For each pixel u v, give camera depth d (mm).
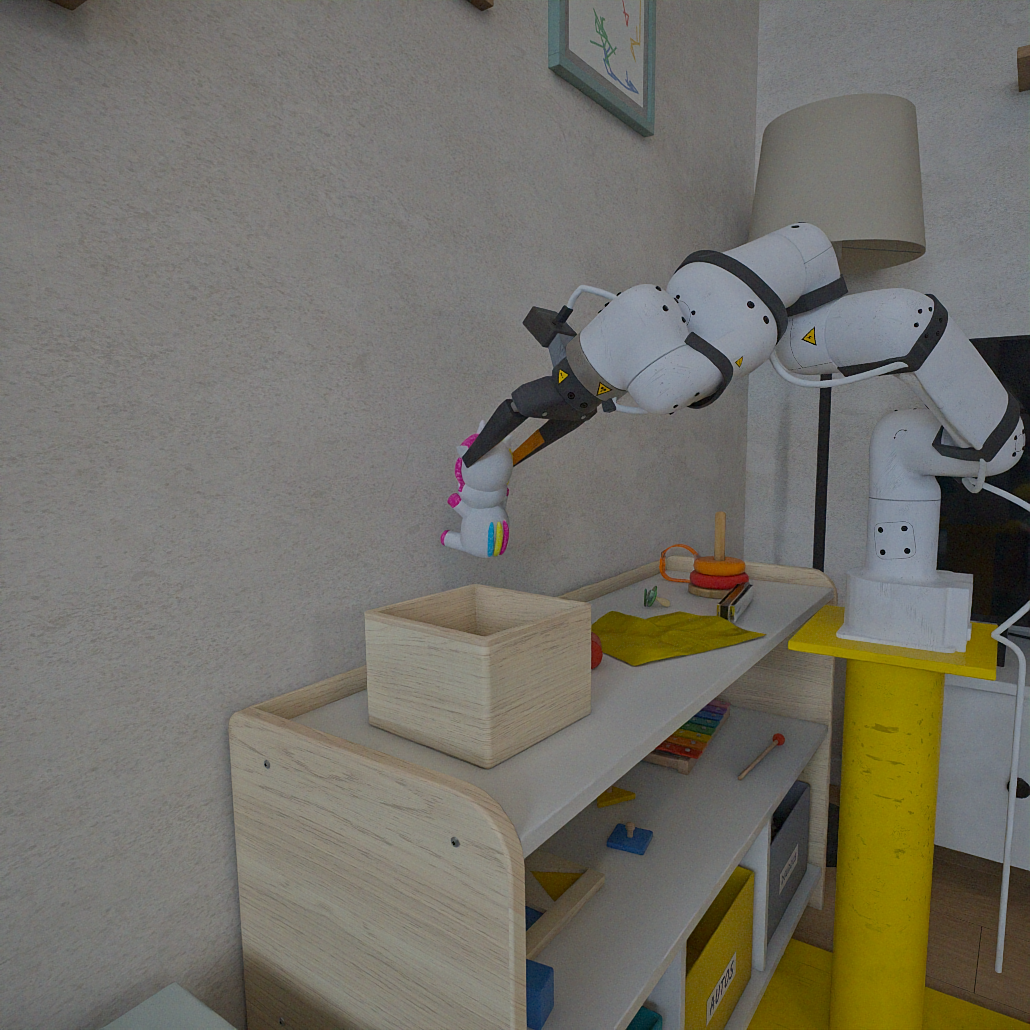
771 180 1413
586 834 977
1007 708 1279
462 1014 541
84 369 574
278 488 729
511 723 634
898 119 1324
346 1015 625
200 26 633
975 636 913
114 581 604
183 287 635
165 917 660
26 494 547
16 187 529
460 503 857
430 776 543
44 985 579
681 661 898
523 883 511
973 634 921
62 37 547
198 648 669
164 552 637
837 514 1784
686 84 1450
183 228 632
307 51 723
